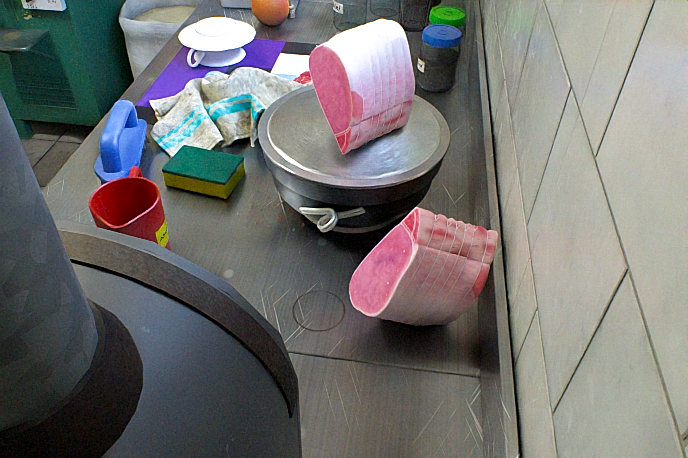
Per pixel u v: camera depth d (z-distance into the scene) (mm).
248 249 762
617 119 342
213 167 838
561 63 484
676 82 270
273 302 696
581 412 347
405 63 686
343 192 686
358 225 741
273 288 713
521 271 549
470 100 1034
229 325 315
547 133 507
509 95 721
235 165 845
